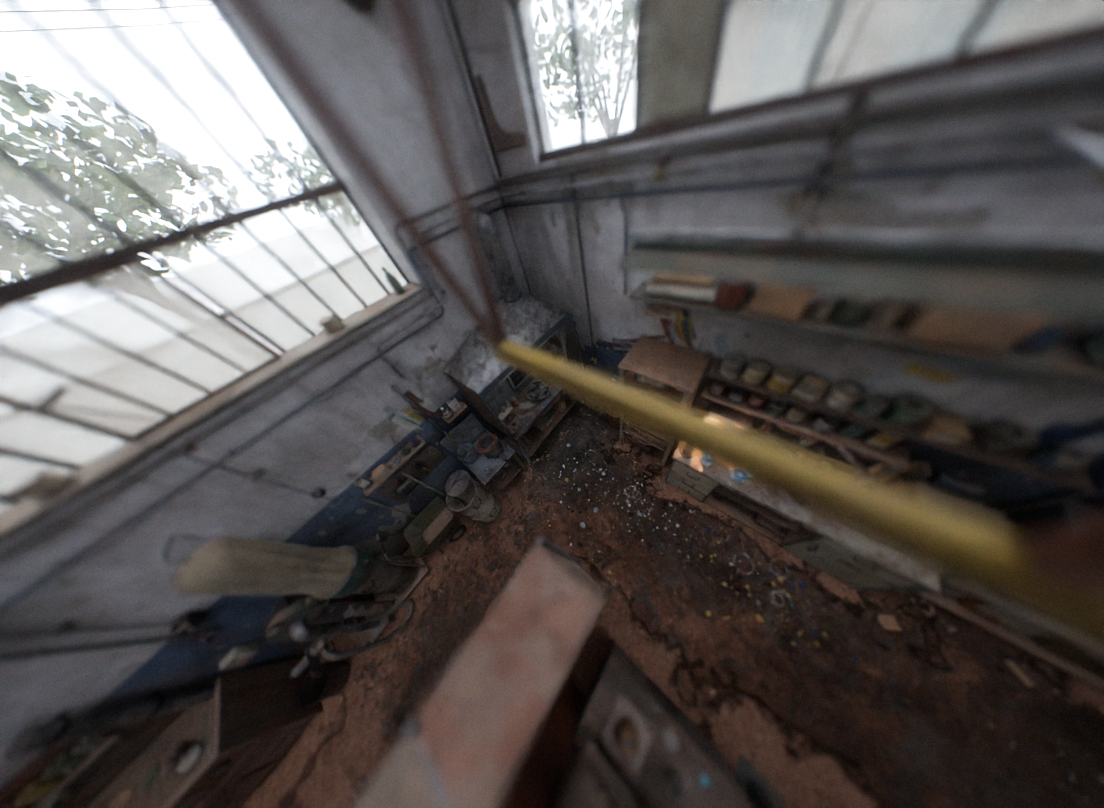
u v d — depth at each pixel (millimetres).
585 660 2185
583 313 2857
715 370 2079
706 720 1838
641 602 2377
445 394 2782
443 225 2110
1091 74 672
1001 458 1264
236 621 1978
